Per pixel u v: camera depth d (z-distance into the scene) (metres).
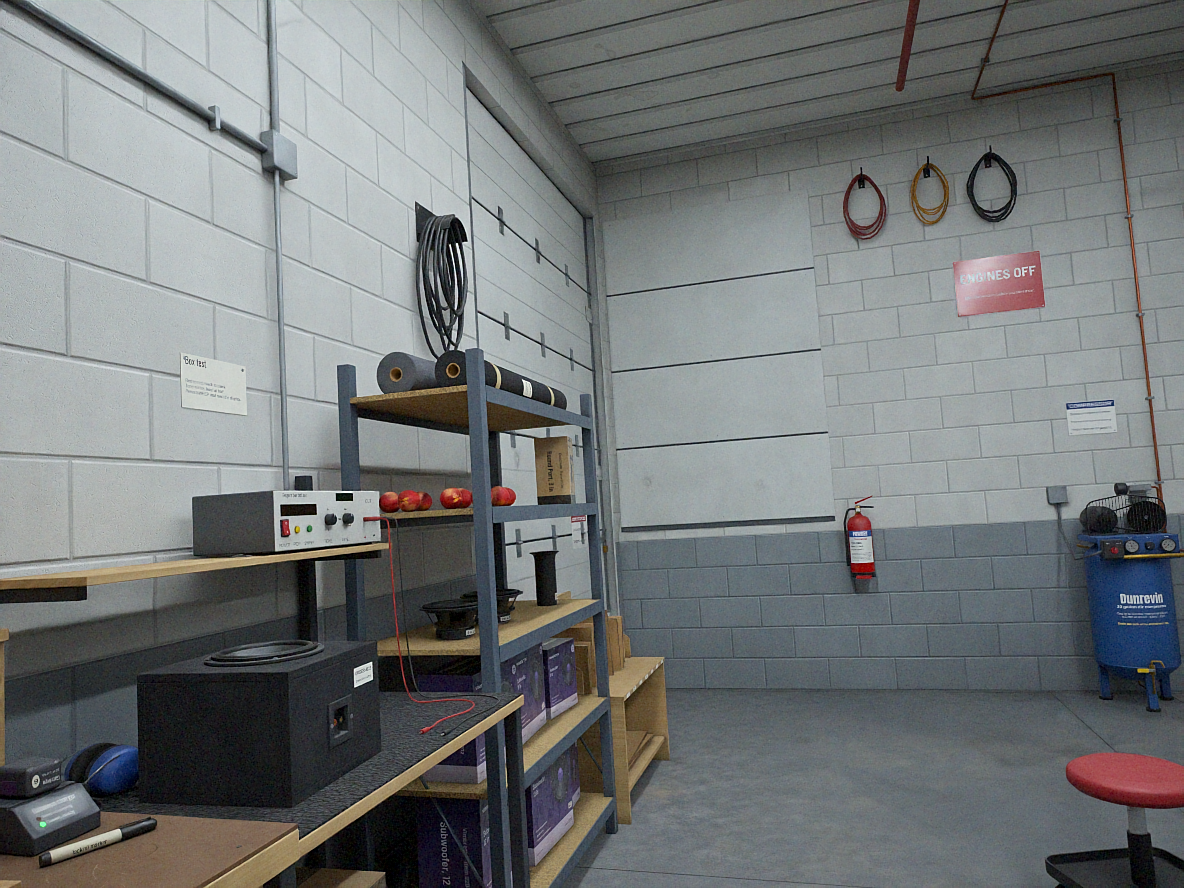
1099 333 4.846
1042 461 4.897
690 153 5.635
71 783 1.127
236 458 2.047
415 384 2.368
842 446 5.237
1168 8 4.270
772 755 3.931
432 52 3.351
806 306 5.335
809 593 5.246
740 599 5.371
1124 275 4.825
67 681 1.554
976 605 4.959
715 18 4.113
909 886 2.553
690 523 5.482
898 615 5.084
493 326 3.929
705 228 5.559
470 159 3.819
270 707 1.335
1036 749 3.782
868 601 5.140
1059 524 4.825
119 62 1.769
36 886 0.935
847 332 5.266
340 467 2.481
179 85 1.961
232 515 1.778
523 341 4.313
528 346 4.381
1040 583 4.865
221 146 2.086
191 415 1.913
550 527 4.488
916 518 5.085
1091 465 4.821
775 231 5.420
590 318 5.610
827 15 4.126
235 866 0.968
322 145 2.527
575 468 5.019
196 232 1.976
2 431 1.470
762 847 2.903
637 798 3.465
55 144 1.622
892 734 4.150
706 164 5.598
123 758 1.435
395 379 2.404
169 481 1.833
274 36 2.301
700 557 5.463
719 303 5.503
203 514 1.801
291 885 1.177
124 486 1.715
